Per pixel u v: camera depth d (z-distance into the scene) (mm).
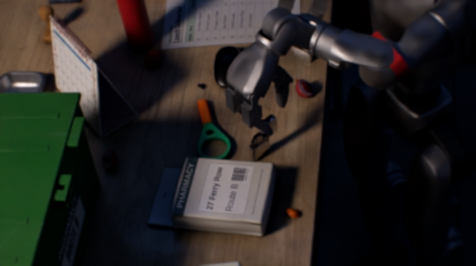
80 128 1551
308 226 1637
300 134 1773
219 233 1650
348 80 3071
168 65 1935
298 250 1607
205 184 1669
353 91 2094
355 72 3090
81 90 1815
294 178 1708
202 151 1776
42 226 1426
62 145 1527
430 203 1960
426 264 2172
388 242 2503
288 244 1618
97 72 1725
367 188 2271
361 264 2567
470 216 2671
